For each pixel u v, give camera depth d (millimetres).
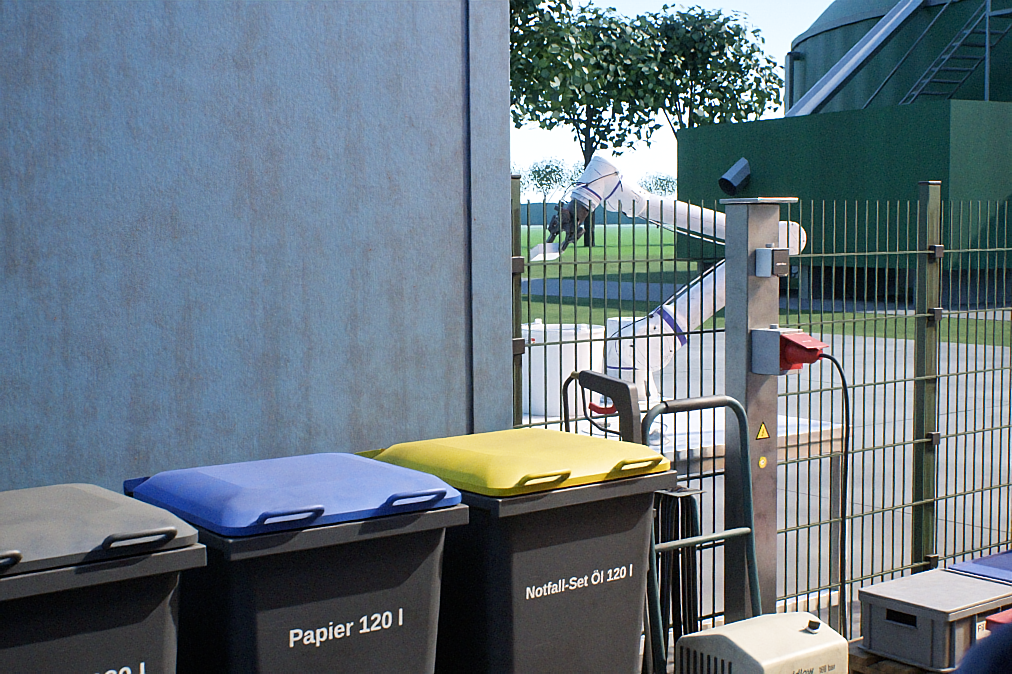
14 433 2696
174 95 2853
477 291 3339
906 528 6256
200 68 2884
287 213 3025
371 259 3161
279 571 2413
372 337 3175
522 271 3435
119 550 2201
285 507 2402
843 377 3615
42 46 2685
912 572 4479
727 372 3856
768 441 3869
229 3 2914
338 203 3100
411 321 3236
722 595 5163
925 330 4446
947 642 3792
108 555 2190
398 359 3221
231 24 2920
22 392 2701
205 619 2481
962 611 3805
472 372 3346
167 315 2872
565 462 2782
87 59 2739
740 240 3790
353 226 3127
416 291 3240
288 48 3003
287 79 3006
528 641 2770
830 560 4229
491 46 3321
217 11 2899
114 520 2244
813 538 6076
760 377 3834
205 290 2920
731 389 3847
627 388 3255
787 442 4079
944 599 3898
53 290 2726
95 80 2752
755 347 3794
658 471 2906
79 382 2768
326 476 2576
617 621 2919
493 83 3331
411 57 3194
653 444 3991
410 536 2561
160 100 2835
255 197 2977
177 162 2865
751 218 3775
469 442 2963
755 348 3794
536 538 2750
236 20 2926
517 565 2728
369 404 3180
